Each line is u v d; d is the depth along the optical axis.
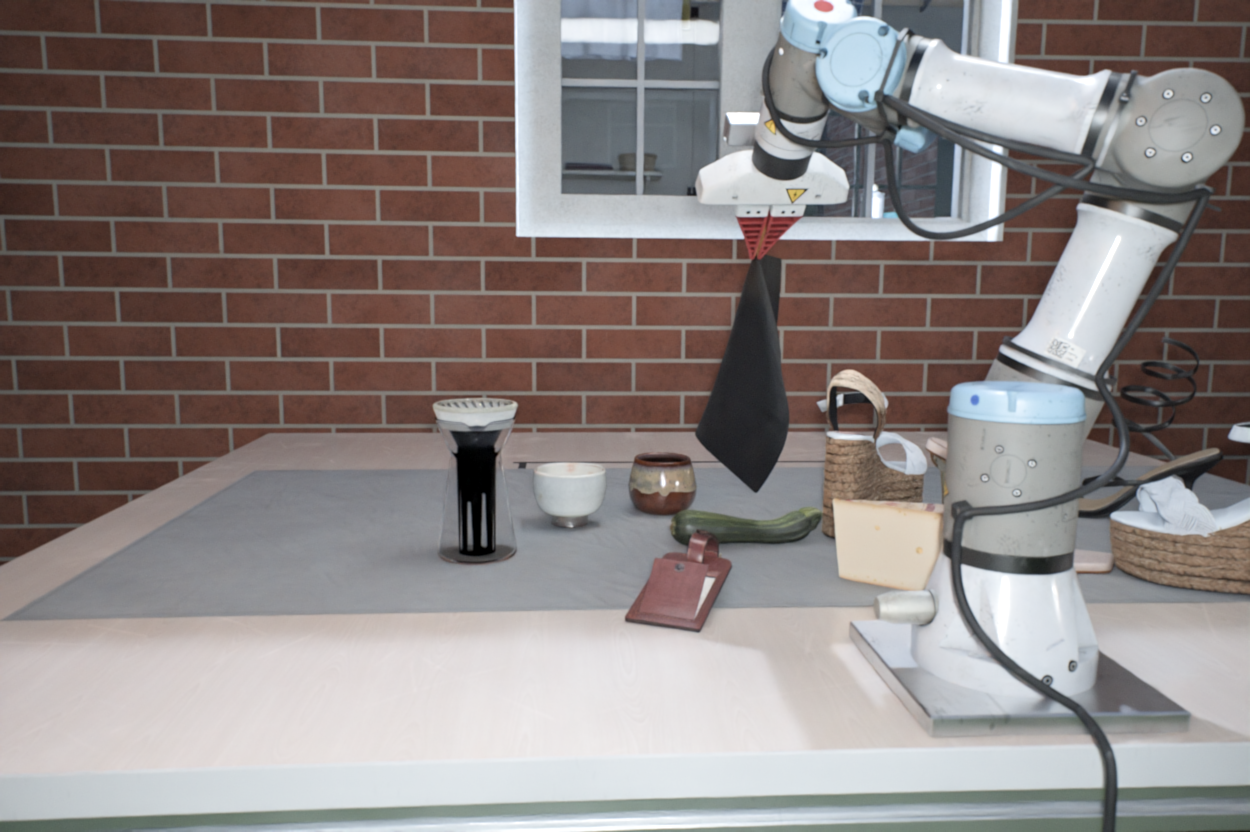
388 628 0.796
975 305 2.147
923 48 0.677
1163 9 2.082
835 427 1.127
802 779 0.595
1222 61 2.104
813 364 2.145
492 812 0.595
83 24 1.967
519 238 2.072
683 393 2.138
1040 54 2.081
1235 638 0.793
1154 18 2.084
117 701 0.656
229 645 0.757
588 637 0.779
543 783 0.584
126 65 1.982
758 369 1.022
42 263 2.025
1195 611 0.858
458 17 2.004
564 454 1.619
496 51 2.018
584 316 2.102
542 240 2.075
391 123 2.025
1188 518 0.905
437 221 2.058
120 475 2.094
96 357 2.057
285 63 1.998
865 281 2.126
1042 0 2.066
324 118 2.017
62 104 1.985
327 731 0.613
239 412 2.089
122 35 1.974
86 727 0.618
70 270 2.030
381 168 2.037
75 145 1.997
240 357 2.074
